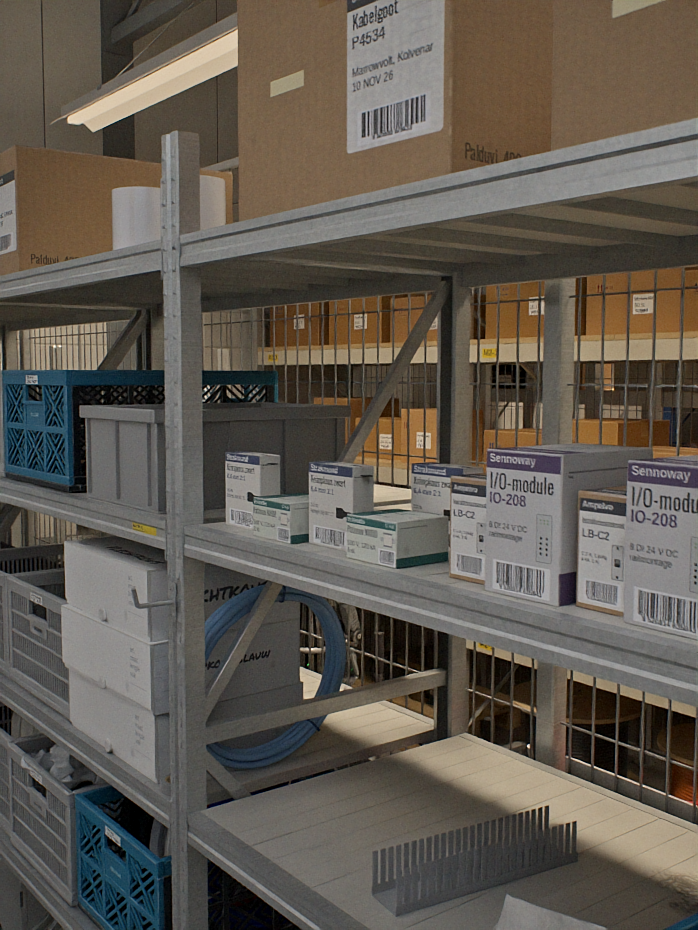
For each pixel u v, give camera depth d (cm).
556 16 95.1
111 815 204.9
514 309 434.9
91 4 520.0
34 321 352.3
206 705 159.6
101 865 190.8
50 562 286.4
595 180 88.7
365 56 117.6
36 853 216.3
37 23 504.1
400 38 113.1
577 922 120.0
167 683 167.2
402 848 145.6
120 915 185.2
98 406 179.9
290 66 128.3
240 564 139.9
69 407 191.7
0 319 354.8
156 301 263.0
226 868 147.7
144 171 221.4
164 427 164.5
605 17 90.6
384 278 197.5
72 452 192.7
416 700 533.9
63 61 513.4
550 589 100.1
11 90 498.8
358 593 119.3
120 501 175.8
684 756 385.8
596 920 126.5
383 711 204.9
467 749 184.1
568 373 175.3
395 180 115.0
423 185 106.3
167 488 155.0
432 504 131.5
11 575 224.3
